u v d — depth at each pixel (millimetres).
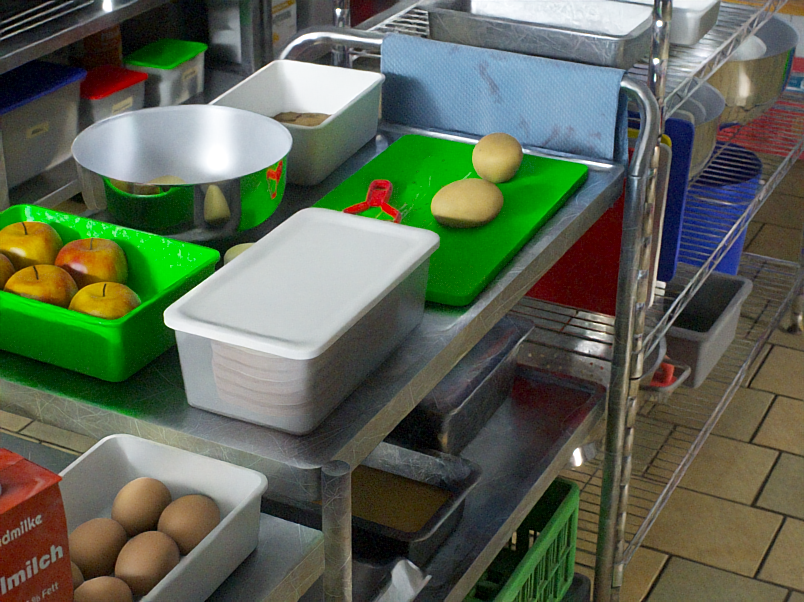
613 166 1925
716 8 2310
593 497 2799
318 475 1321
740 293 2906
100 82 3810
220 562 1153
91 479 1224
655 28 1985
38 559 951
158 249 1583
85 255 1542
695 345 2782
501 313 1630
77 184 3581
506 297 1633
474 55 2029
